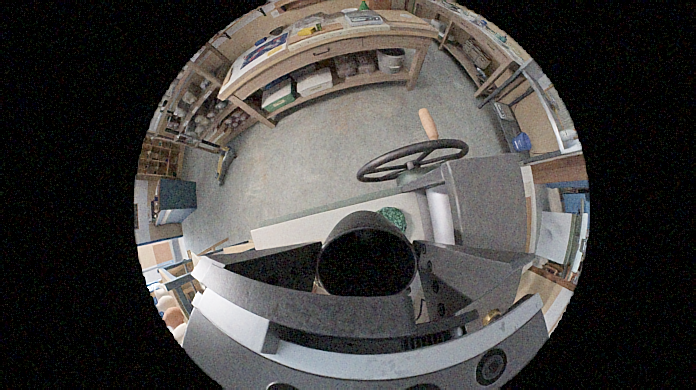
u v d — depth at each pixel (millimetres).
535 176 925
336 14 358
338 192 1249
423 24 325
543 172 758
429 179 197
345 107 1205
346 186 1242
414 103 1154
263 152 1286
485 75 802
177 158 1317
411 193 369
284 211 1295
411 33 401
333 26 361
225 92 472
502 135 1075
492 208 133
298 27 352
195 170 1426
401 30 384
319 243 116
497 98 967
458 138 1141
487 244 136
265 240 407
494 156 129
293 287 65
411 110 1162
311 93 1008
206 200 1406
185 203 1165
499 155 128
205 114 683
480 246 137
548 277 202
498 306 136
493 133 1090
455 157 403
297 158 1261
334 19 367
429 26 325
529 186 325
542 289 192
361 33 419
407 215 373
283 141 1264
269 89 893
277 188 1290
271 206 1304
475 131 1116
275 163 1280
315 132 1237
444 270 60
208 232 1432
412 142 1182
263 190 1304
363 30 393
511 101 787
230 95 545
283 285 57
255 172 1303
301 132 1247
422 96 1141
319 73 894
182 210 1133
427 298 75
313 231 392
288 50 426
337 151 1233
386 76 966
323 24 376
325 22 373
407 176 369
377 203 377
